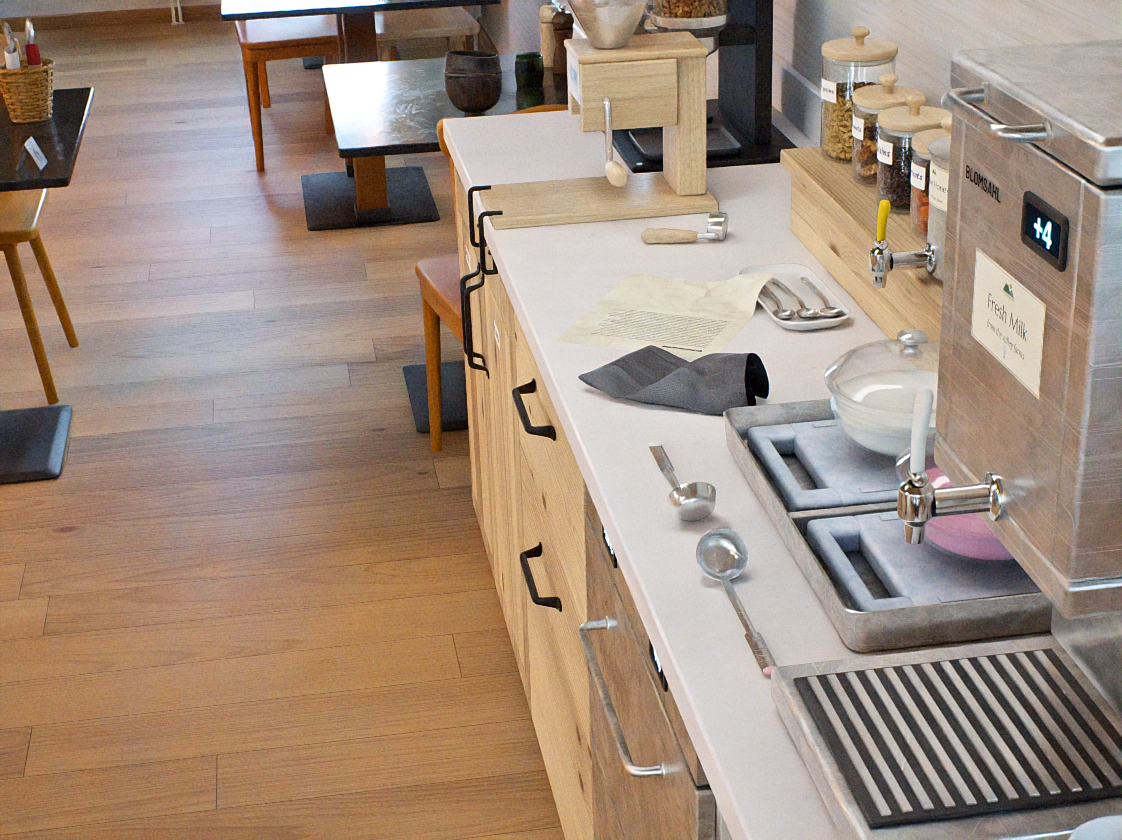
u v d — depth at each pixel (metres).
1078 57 1.355
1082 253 1.202
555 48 4.439
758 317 2.468
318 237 5.788
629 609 1.988
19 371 4.828
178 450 4.335
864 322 2.438
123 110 7.378
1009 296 1.331
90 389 4.698
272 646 3.495
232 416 4.510
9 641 3.544
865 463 1.971
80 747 3.201
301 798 3.042
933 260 2.185
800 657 1.671
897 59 2.833
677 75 2.833
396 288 5.327
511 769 3.099
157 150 6.803
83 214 6.094
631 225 2.851
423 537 3.887
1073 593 1.280
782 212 2.887
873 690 1.534
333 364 4.802
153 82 7.810
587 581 2.268
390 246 5.682
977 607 1.666
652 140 3.235
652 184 2.986
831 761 1.450
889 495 1.902
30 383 4.749
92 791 3.080
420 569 3.758
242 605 3.644
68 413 4.534
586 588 2.290
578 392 2.252
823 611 1.746
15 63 4.133
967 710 1.502
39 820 3.009
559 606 2.528
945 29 2.620
